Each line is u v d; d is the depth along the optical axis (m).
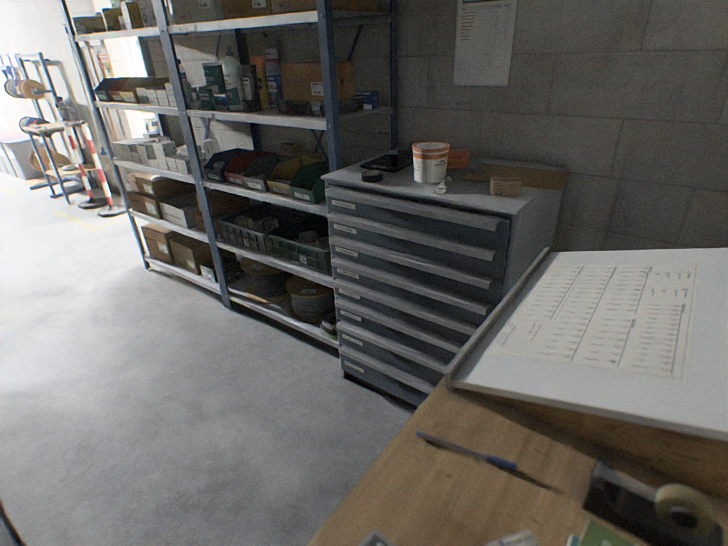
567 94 1.492
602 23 1.354
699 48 1.244
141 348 2.380
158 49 2.770
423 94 1.810
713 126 1.296
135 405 1.997
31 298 2.920
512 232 1.261
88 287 3.027
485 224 1.246
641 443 0.585
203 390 2.067
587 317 0.791
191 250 2.774
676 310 0.737
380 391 2.001
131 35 2.133
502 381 0.682
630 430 0.587
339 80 1.712
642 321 0.734
